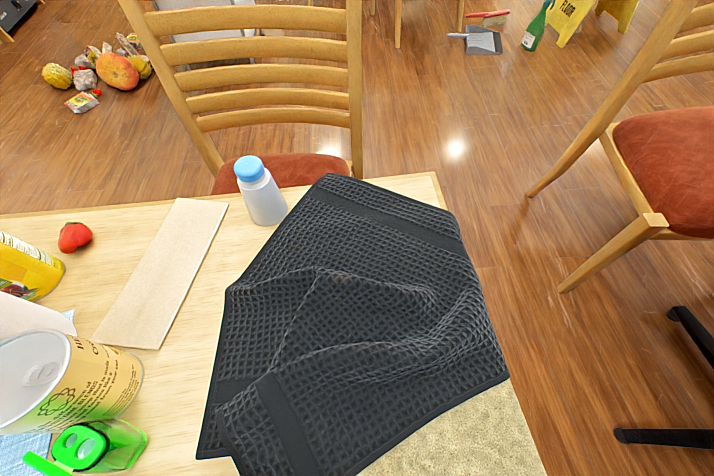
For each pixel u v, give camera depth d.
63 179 1.596
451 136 1.652
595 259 0.992
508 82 1.860
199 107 0.859
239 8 0.729
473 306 0.405
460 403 0.366
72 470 0.311
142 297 0.455
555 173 1.215
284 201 0.518
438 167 1.542
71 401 0.322
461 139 1.637
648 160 0.896
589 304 1.159
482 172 1.512
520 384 1.032
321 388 0.373
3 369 0.316
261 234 0.509
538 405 1.002
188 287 0.461
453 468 0.341
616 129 0.998
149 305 0.448
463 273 0.441
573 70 1.878
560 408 0.997
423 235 0.486
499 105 1.760
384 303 0.418
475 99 1.799
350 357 0.369
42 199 1.533
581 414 0.989
